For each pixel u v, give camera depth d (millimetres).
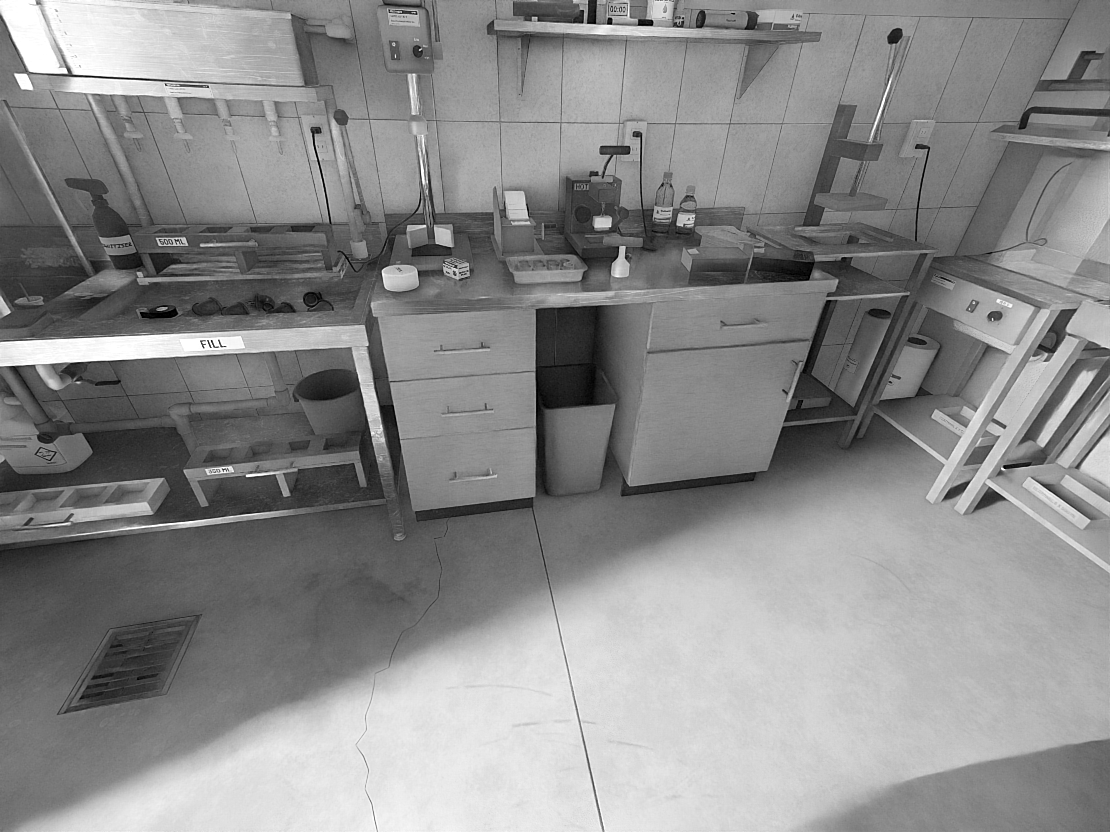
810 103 1786
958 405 2198
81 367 1324
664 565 1662
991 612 1554
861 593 1595
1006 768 1208
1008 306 1599
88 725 1237
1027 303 1553
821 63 1724
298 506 1577
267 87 1283
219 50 1177
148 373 1854
